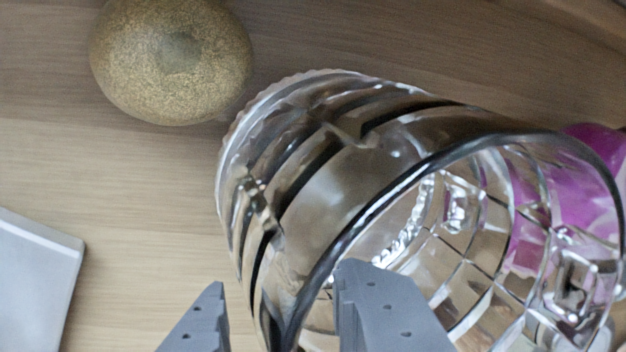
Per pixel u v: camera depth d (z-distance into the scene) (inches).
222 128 6.86
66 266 6.08
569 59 8.40
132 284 7.14
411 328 3.50
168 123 5.00
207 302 4.04
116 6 4.50
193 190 7.00
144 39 4.38
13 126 5.89
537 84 8.31
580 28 7.27
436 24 7.36
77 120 6.18
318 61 6.98
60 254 6.01
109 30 4.40
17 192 6.16
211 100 4.92
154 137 6.60
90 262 6.82
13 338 6.09
